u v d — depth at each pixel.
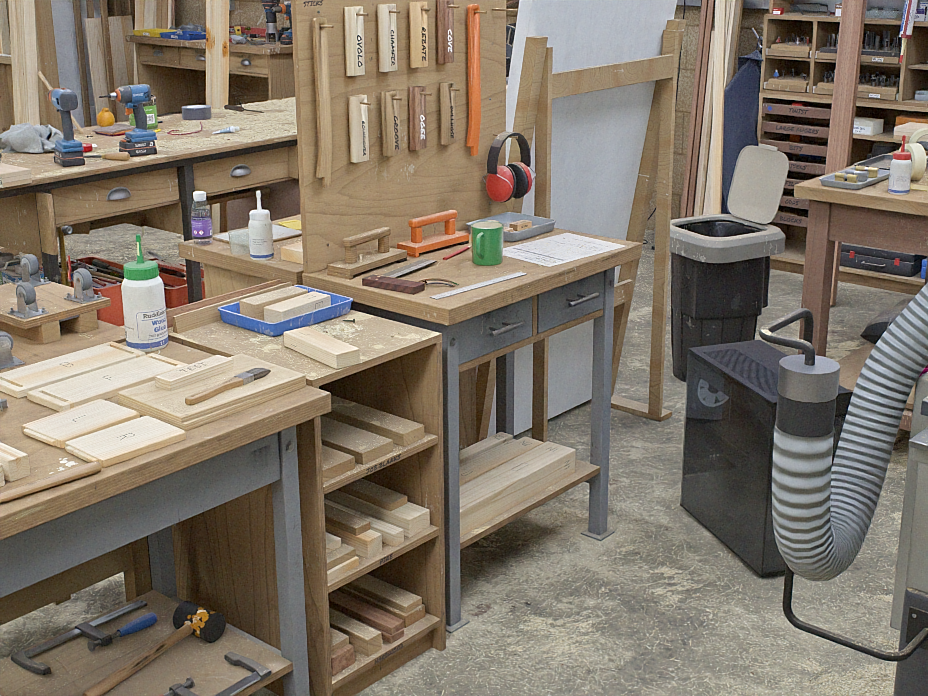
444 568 3.044
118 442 2.247
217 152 4.712
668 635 3.163
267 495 2.776
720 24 5.970
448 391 3.005
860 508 2.410
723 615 3.251
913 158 3.984
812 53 5.955
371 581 3.141
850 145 5.672
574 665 3.040
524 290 3.069
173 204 4.815
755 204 4.813
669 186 4.232
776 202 4.713
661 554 3.562
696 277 4.658
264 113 5.492
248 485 2.477
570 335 4.371
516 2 7.431
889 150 5.894
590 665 3.040
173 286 5.086
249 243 3.293
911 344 2.402
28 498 2.068
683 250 4.656
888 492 3.929
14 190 4.199
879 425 2.430
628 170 4.265
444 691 2.942
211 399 2.410
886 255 5.983
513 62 3.640
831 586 3.386
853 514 2.402
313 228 3.142
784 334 5.406
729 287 4.658
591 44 3.838
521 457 3.481
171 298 4.965
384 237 3.227
